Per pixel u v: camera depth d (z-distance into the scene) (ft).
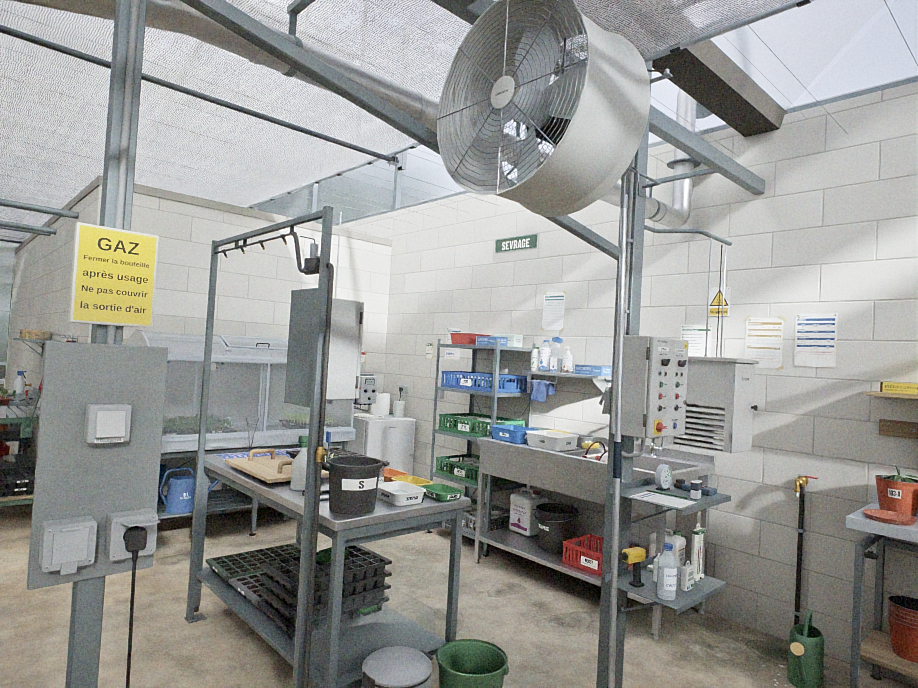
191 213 15.804
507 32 5.079
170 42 8.422
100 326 3.937
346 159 12.885
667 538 11.608
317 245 7.766
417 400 18.795
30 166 15.041
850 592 9.881
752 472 11.151
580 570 11.739
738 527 11.279
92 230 3.832
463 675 7.224
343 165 13.288
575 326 14.396
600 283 13.934
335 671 7.027
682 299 12.395
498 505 15.927
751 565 11.065
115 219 3.951
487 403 16.468
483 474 13.722
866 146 10.098
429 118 7.287
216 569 10.036
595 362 13.904
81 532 3.672
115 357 3.944
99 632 3.967
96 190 14.575
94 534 3.733
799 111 10.922
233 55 8.712
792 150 10.971
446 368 17.847
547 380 14.939
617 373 7.354
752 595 11.020
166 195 15.338
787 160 11.025
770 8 6.711
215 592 9.638
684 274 12.396
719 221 11.911
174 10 5.269
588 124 4.316
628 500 7.994
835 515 10.108
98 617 3.962
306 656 7.072
